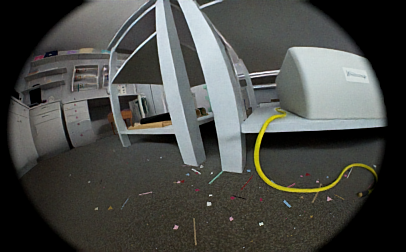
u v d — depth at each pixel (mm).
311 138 236
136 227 73
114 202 121
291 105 197
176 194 157
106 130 1608
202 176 207
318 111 95
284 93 242
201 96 3397
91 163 320
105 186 170
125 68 360
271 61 449
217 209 111
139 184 191
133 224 78
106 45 1074
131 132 429
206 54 150
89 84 1208
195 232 72
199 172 224
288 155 200
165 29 163
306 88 99
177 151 385
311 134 264
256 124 155
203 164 260
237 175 187
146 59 343
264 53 358
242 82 2069
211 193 150
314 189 70
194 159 249
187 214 107
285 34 151
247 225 69
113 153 453
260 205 97
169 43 178
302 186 95
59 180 127
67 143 682
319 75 72
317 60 61
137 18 204
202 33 132
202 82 954
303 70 88
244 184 155
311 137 242
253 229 60
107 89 1315
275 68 568
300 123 113
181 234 69
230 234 61
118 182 195
